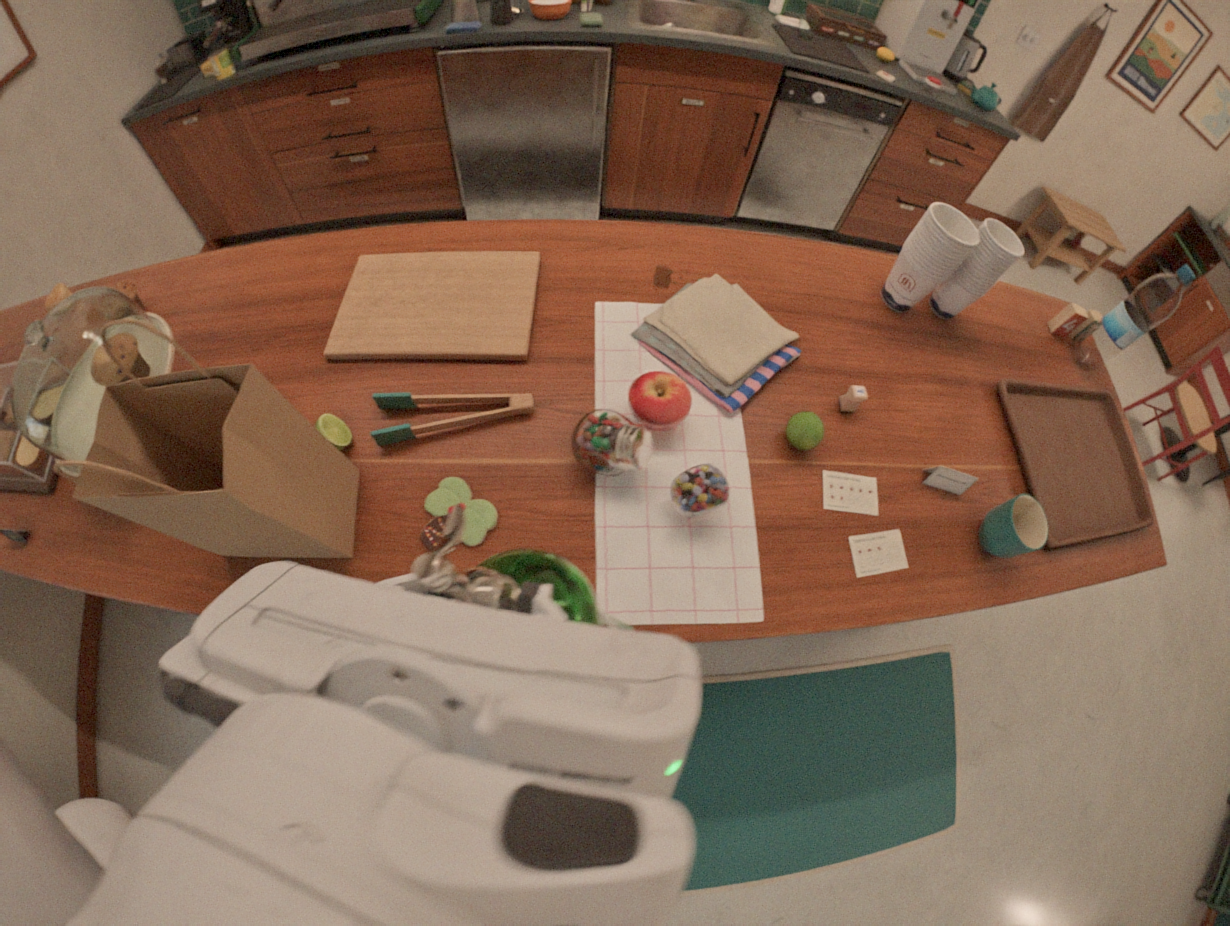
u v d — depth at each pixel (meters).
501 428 0.620
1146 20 0.825
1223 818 1.024
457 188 1.765
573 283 0.716
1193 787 1.147
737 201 1.871
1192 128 1.203
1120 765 1.244
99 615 1.201
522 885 0.072
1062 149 1.751
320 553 0.514
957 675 1.405
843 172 1.680
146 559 0.507
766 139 1.572
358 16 1.032
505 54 1.204
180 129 1.190
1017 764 1.276
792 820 1.213
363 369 0.638
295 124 1.340
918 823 1.202
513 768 0.132
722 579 0.569
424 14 1.077
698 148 1.625
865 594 0.574
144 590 0.491
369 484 0.579
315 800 0.070
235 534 0.410
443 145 1.559
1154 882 0.962
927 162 1.551
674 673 0.167
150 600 0.488
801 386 0.679
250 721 0.085
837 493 0.620
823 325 0.727
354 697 0.139
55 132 0.745
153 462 0.393
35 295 0.875
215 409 0.405
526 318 0.665
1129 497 0.668
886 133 1.486
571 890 0.075
